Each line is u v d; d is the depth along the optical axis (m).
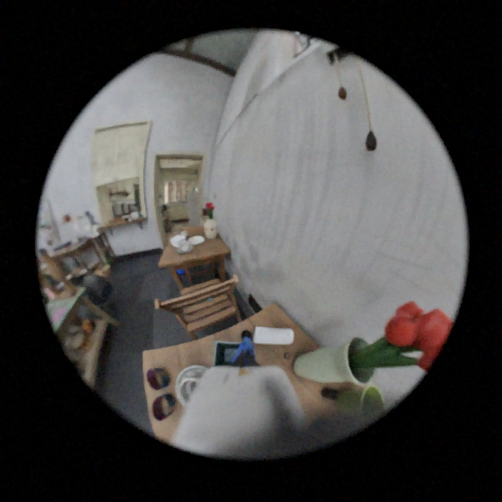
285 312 0.369
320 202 0.199
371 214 0.095
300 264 0.290
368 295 0.101
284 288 0.365
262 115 0.217
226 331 0.245
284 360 0.154
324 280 0.218
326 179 0.164
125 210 1.141
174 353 0.112
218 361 0.124
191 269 1.381
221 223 1.008
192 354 0.135
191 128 0.702
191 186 3.829
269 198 0.360
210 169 1.427
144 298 0.614
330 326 0.179
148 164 0.653
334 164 0.129
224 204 0.846
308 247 0.258
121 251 0.819
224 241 0.997
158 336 0.365
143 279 0.831
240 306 0.970
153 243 1.345
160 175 2.506
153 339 0.311
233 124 0.473
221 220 0.994
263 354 0.179
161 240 1.445
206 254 0.674
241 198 0.553
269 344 0.213
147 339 0.273
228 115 0.529
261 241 0.455
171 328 0.506
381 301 0.067
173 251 0.616
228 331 0.246
